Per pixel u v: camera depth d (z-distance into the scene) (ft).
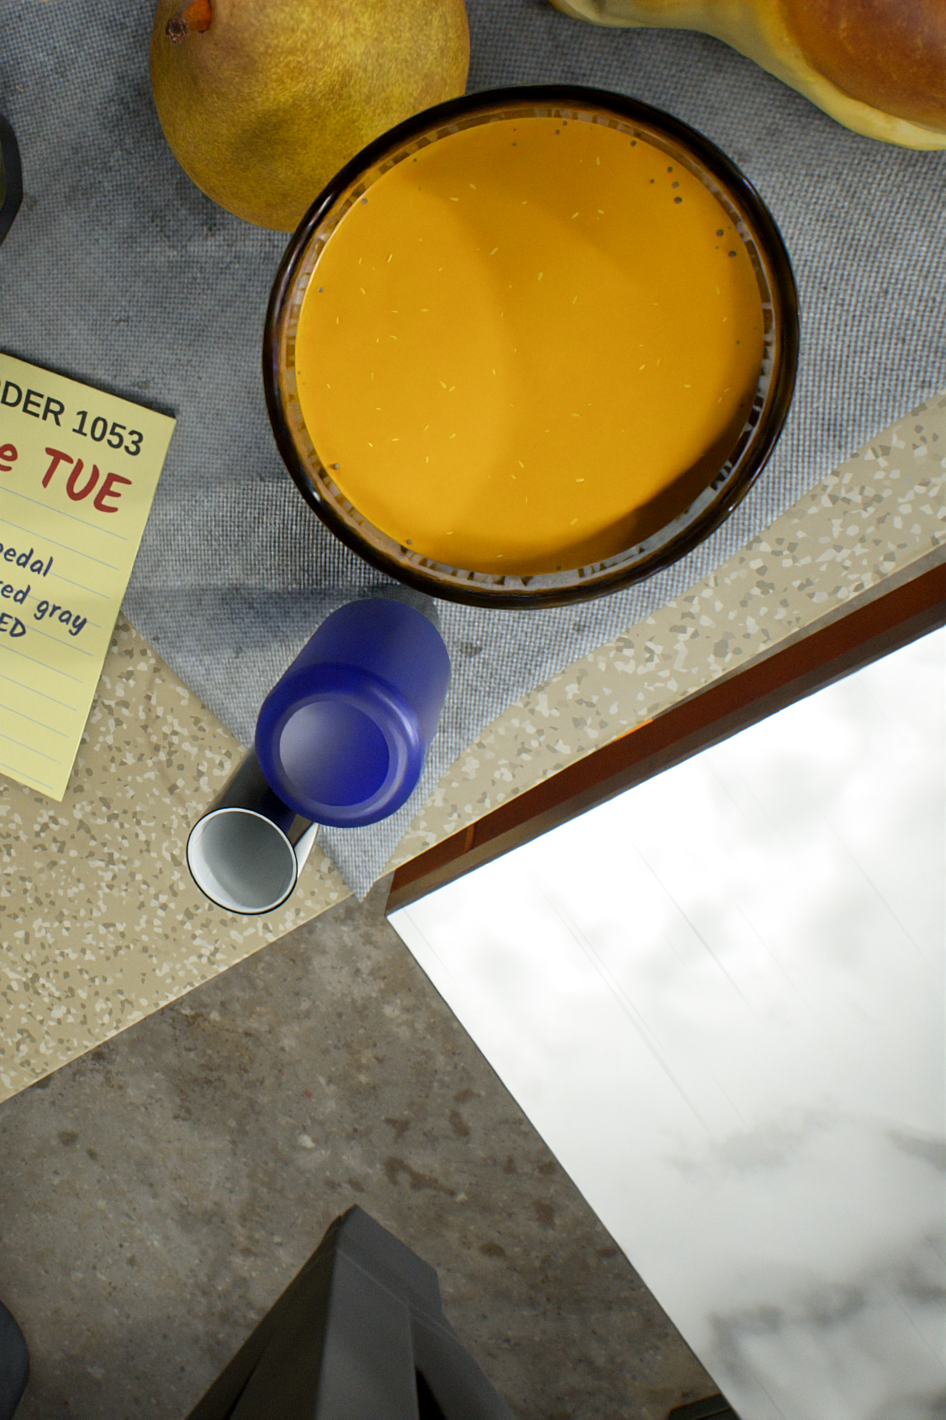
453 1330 0.330
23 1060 1.276
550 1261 4.386
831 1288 1.269
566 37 0.896
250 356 1.028
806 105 0.855
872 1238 1.243
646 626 0.971
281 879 0.776
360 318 0.642
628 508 0.616
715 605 0.951
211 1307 4.939
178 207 1.019
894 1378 1.267
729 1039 1.247
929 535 0.891
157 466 1.059
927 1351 1.249
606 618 0.976
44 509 1.109
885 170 0.848
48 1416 5.369
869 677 1.129
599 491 0.619
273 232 0.999
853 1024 1.203
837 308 0.875
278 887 0.765
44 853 1.211
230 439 1.050
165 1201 4.900
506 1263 4.447
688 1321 1.330
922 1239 1.226
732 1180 1.279
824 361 0.885
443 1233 4.507
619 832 1.238
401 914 1.339
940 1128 1.196
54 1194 5.083
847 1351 1.278
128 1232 4.997
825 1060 1.219
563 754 1.016
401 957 4.320
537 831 1.272
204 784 1.134
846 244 0.866
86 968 1.224
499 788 1.041
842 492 0.904
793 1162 1.253
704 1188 1.291
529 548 0.637
